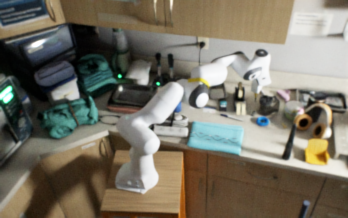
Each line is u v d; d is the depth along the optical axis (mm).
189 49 2190
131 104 2047
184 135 1868
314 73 2039
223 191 2064
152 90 2139
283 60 2043
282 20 1548
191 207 2296
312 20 1836
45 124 1914
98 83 2168
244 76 1753
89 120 1992
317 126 1814
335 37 1862
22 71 2193
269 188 1911
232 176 1942
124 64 2276
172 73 2186
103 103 2158
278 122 1935
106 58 2435
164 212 1600
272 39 1622
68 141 1920
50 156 1922
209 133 1871
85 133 1960
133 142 1467
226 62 1760
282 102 2062
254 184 1931
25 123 1902
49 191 2055
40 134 1977
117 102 2051
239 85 2005
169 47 2227
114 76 2378
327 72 2011
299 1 1792
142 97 2086
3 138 1766
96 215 2445
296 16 1847
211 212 2259
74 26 2325
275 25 1573
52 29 1995
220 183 2020
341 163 1696
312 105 1806
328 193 1791
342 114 1866
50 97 2062
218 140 1827
